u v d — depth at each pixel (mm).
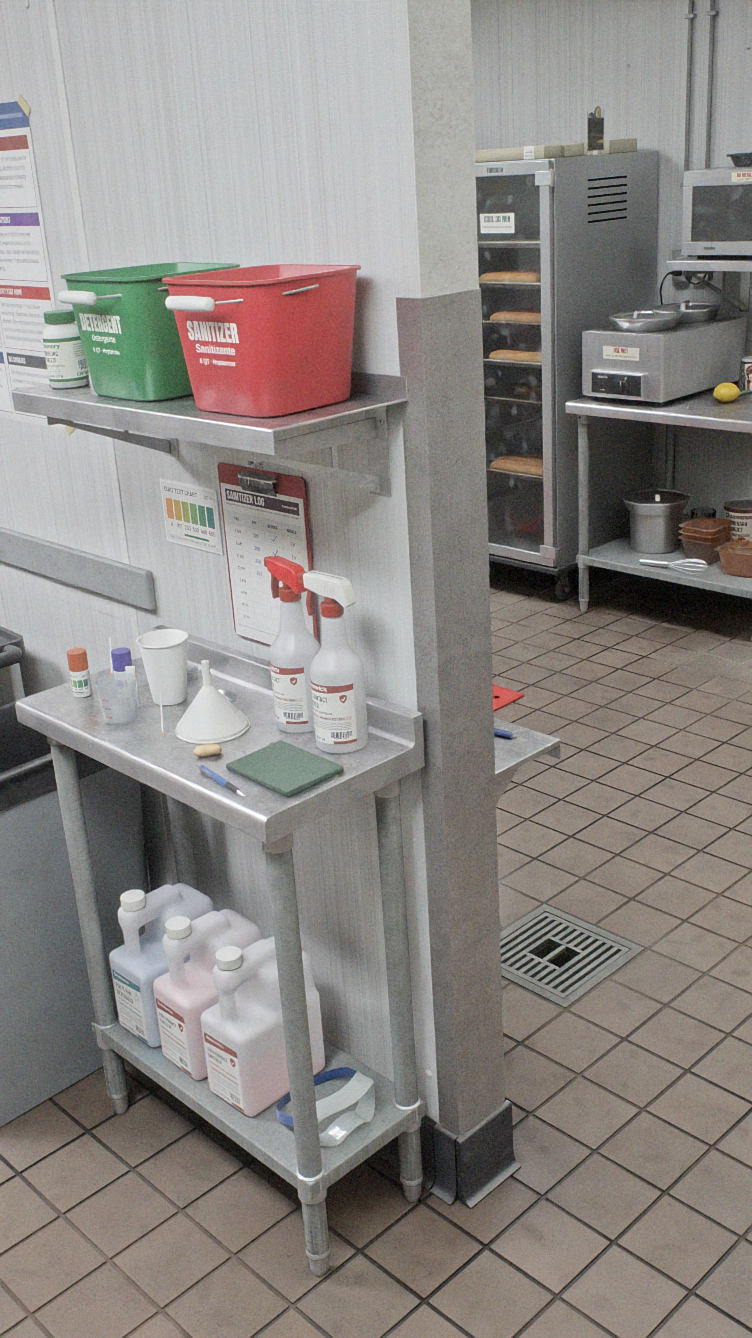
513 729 2373
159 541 2468
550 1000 2929
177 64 2028
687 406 4746
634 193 5139
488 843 2198
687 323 4966
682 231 4794
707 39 4945
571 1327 2115
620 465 5481
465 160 1808
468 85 1780
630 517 5247
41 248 2458
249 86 1928
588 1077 2678
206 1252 2307
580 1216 2332
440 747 2056
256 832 1876
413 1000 2316
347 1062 2426
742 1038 2764
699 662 4747
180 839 2597
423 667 2028
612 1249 2258
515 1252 2265
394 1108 2301
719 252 4713
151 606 2531
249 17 1885
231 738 2113
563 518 5287
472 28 5695
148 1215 2398
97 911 2486
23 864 2513
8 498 2851
